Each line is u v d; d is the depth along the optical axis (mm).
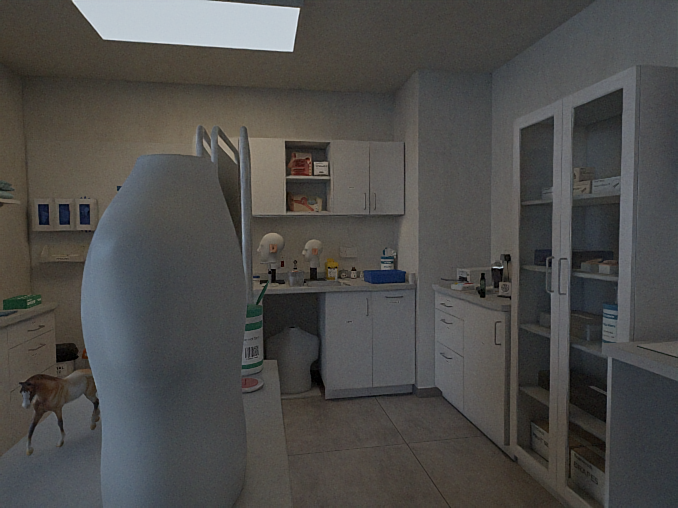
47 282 3381
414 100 3308
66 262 3398
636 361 1385
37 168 3329
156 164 598
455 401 2989
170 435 548
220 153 1487
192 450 560
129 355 465
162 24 2443
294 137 3682
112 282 453
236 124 3591
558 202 1949
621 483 1547
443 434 2745
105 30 2509
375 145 3486
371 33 2649
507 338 2363
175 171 596
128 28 2487
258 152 3323
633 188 1556
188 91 3511
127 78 3374
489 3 2313
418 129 3244
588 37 2350
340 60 3061
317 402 3282
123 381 518
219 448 594
